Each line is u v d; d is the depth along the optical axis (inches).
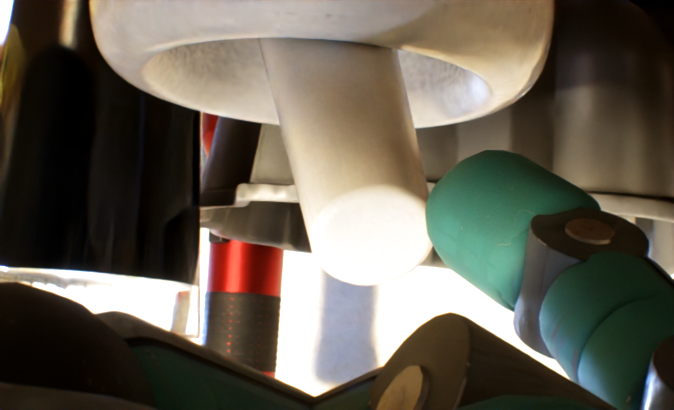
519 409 2.78
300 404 3.81
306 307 30.35
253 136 17.66
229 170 17.74
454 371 3.07
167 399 2.78
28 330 2.42
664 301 5.39
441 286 28.26
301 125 9.33
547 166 15.39
